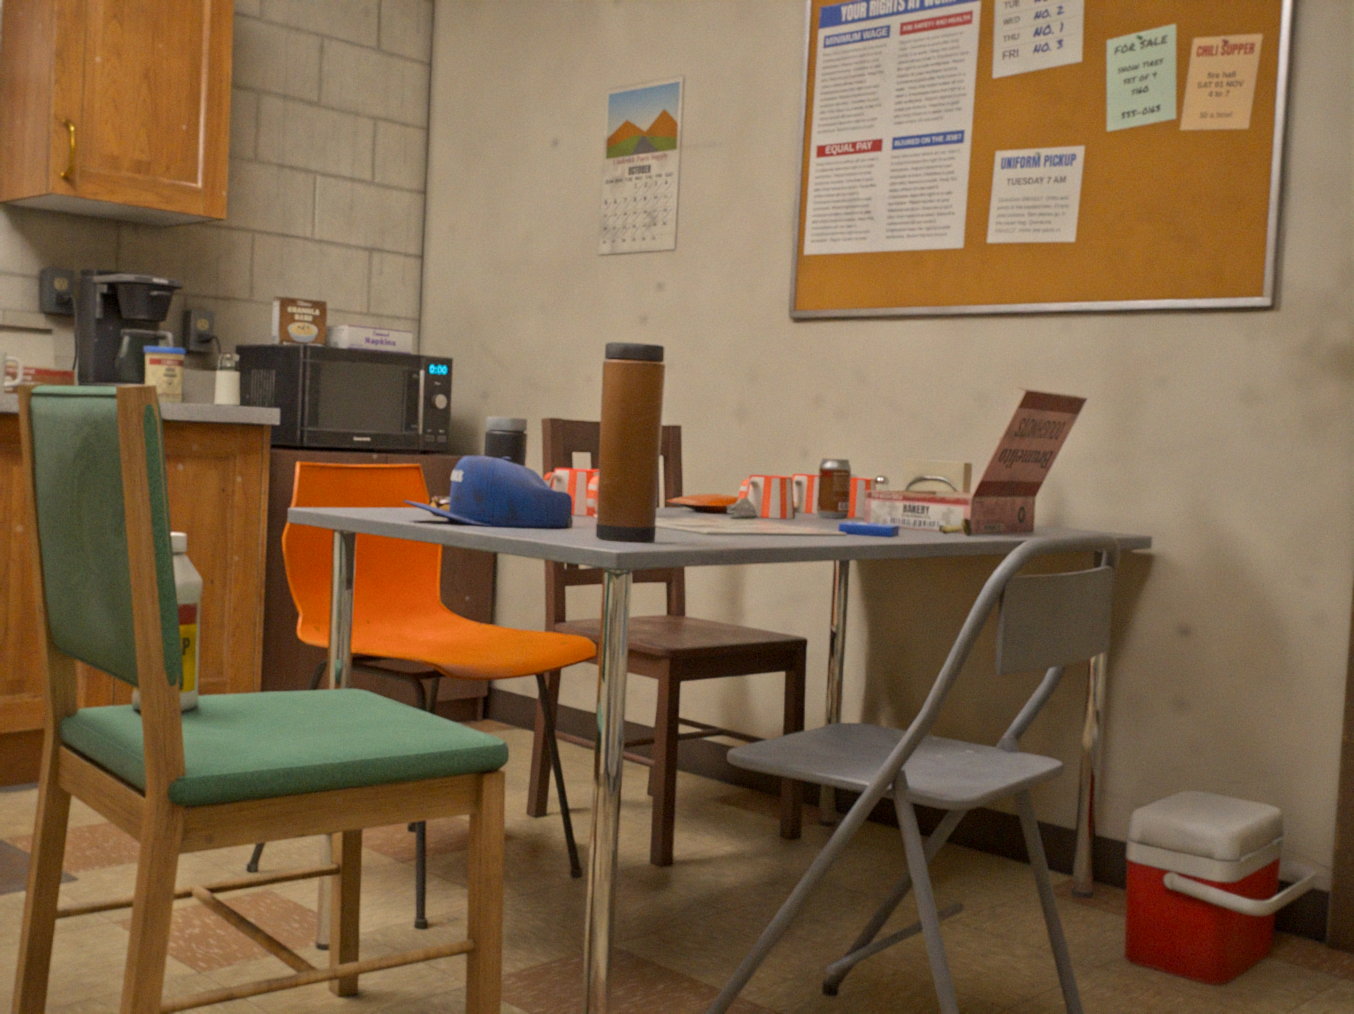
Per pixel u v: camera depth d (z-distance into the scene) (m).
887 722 3.494
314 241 4.482
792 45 3.702
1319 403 2.804
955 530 2.664
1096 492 3.123
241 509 3.718
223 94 3.888
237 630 3.733
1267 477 2.872
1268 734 2.869
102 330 3.832
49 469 1.889
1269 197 2.857
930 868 3.170
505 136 4.480
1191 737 2.977
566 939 2.612
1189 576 2.981
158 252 4.129
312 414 4.022
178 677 1.696
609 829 2.023
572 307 4.268
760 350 3.772
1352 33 2.765
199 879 2.843
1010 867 3.209
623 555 1.934
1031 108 3.218
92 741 1.892
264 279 4.368
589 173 4.220
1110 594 2.096
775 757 2.061
